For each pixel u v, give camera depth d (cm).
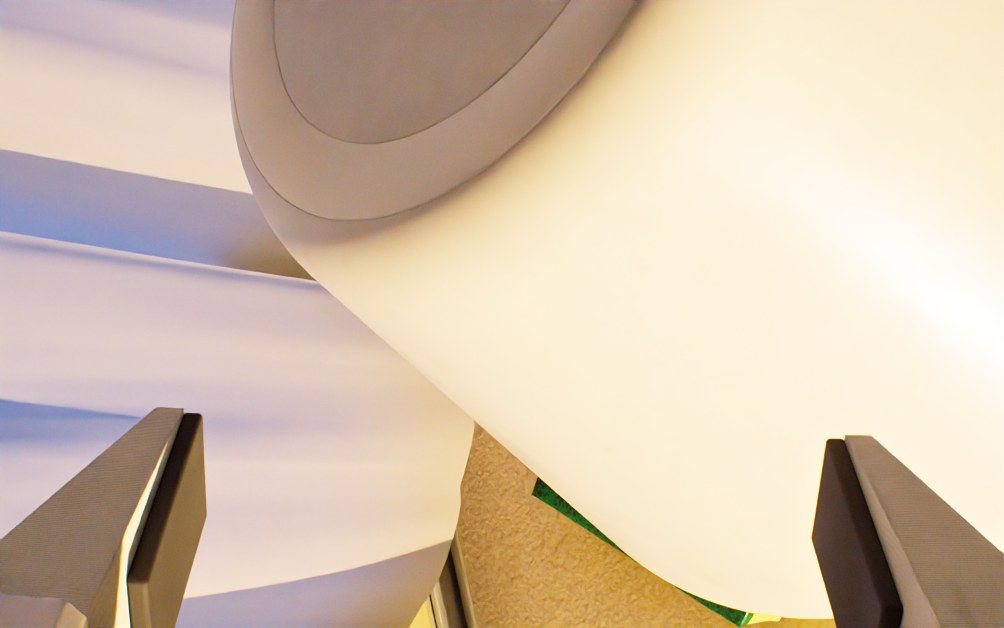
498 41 23.8
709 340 24.2
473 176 23.3
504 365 25.9
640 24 21.7
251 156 28.0
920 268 23.5
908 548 14.9
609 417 26.1
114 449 16.3
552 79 22.5
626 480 27.9
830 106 22.2
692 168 22.3
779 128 22.2
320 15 27.6
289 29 28.3
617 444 26.8
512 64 23.4
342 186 25.5
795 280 23.5
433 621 69.0
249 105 28.3
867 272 23.5
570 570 65.5
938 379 24.6
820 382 24.6
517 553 66.9
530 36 23.2
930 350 24.3
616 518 30.1
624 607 63.9
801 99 22.1
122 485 15.5
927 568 14.5
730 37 21.6
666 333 24.2
